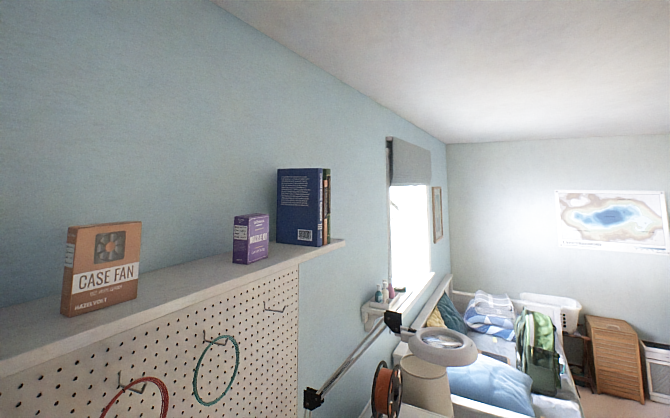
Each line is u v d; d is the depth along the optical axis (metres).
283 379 1.078
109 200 0.663
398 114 2.476
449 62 1.395
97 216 0.642
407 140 2.695
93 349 0.602
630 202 3.443
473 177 4.183
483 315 3.098
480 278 4.024
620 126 2.965
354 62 1.400
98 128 0.653
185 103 0.835
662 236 3.303
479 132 3.356
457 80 1.642
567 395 2.210
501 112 2.391
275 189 1.137
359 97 1.846
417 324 2.445
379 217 2.021
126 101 0.704
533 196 3.864
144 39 0.748
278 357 1.062
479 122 2.794
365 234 1.813
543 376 2.187
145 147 0.736
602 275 3.502
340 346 1.487
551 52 1.284
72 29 0.623
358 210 1.747
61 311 0.488
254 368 0.964
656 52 1.280
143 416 0.674
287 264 0.833
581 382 3.243
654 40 1.172
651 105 2.156
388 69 1.485
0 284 0.516
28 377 0.520
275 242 1.075
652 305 3.300
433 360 0.817
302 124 1.311
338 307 1.491
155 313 0.522
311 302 1.297
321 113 1.452
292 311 1.142
